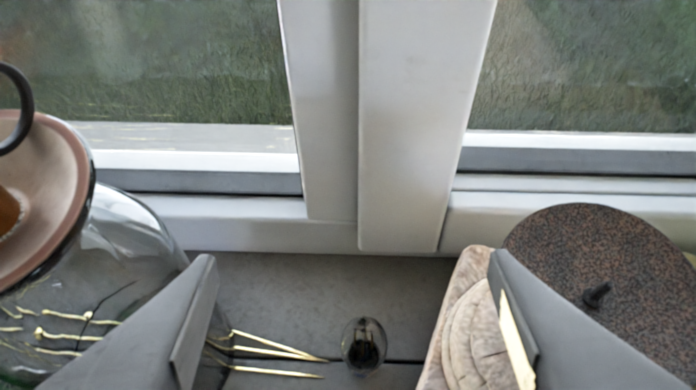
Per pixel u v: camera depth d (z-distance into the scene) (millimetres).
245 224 432
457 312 295
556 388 116
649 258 220
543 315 135
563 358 122
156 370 121
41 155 224
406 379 402
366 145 315
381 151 319
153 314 138
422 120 297
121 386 116
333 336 423
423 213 371
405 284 451
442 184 343
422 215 373
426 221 379
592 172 381
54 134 223
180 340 130
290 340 421
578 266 222
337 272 458
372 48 258
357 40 280
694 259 381
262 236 446
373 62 264
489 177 385
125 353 125
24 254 195
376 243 407
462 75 269
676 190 377
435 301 441
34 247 195
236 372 406
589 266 222
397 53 259
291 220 427
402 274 456
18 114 229
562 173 383
